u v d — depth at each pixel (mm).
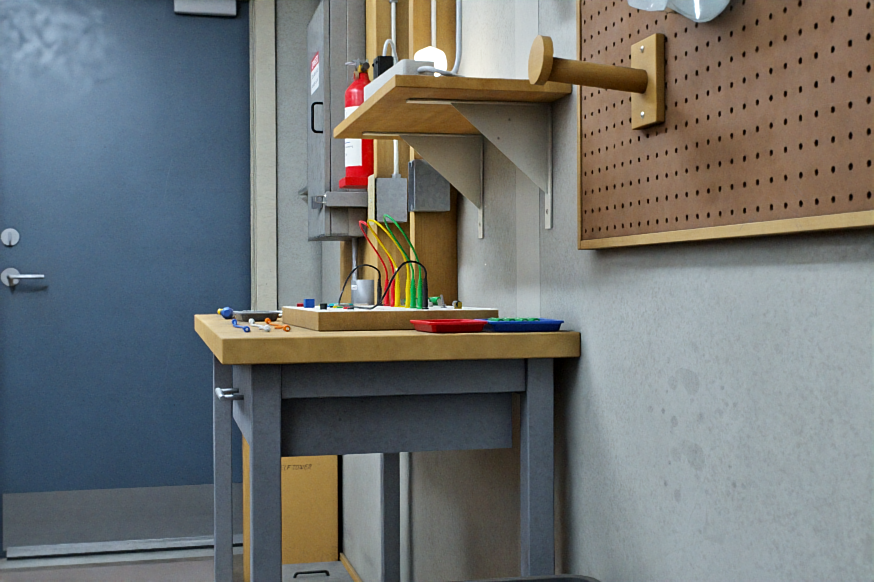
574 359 1659
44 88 4077
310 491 3736
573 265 1661
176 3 4140
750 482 1167
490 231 2075
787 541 1098
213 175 4217
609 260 1528
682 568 1320
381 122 1950
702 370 1268
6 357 4050
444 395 1662
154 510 4170
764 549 1140
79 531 4109
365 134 2075
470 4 2197
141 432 4160
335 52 3173
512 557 1958
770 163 1078
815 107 1003
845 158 960
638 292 1436
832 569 1025
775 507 1119
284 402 1608
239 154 4239
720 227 1168
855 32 945
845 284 1003
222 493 2626
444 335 1585
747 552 1174
